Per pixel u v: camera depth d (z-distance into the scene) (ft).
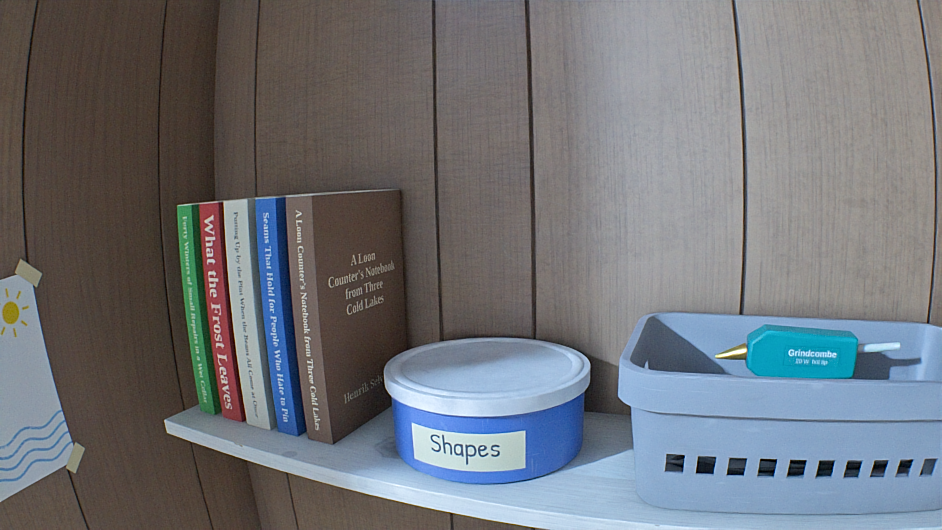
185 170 2.168
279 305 1.650
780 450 1.129
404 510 2.272
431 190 1.974
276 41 2.104
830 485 1.105
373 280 1.864
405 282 2.072
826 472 1.289
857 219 1.492
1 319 1.363
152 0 1.822
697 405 1.146
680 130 1.649
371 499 2.325
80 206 1.677
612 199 1.764
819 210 1.535
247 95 2.199
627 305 1.806
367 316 1.840
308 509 2.484
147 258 2.012
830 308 1.569
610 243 1.791
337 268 1.677
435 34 1.875
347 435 1.752
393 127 1.984
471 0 1.799
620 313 1.819
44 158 1.494
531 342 1.863
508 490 1.416
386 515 2.313
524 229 1.883
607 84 1.701
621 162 1.733
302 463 1.560
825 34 1.416
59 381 1.605
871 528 1.034
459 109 1.886
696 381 1.139
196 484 2.252
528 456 1.448
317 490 2.434
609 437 1.705
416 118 1.947
